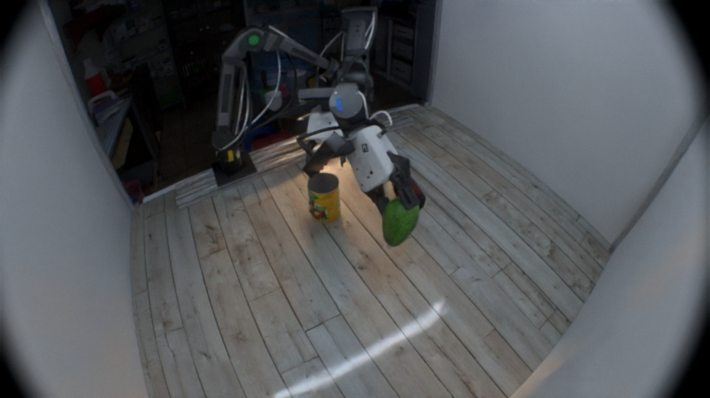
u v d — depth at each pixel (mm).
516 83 774
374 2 2964
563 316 494
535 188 806
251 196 797
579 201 706
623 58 410
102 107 1335
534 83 712
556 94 657
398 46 2918
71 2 1012
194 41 2487
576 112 617
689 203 206
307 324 534
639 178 482
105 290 430
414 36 2630
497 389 408
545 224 697
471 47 866
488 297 558
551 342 456
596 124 568
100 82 1382
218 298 568
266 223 725
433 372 453
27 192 250
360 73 532
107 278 459
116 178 664
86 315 323
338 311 555
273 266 633
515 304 537
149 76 2317
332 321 539
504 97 844
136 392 348
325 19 3518
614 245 596
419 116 1115
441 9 884
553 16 536
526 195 783
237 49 579
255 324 530
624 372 136
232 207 767
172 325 509
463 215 733
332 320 541
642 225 425
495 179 837
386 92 3082
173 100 2912
